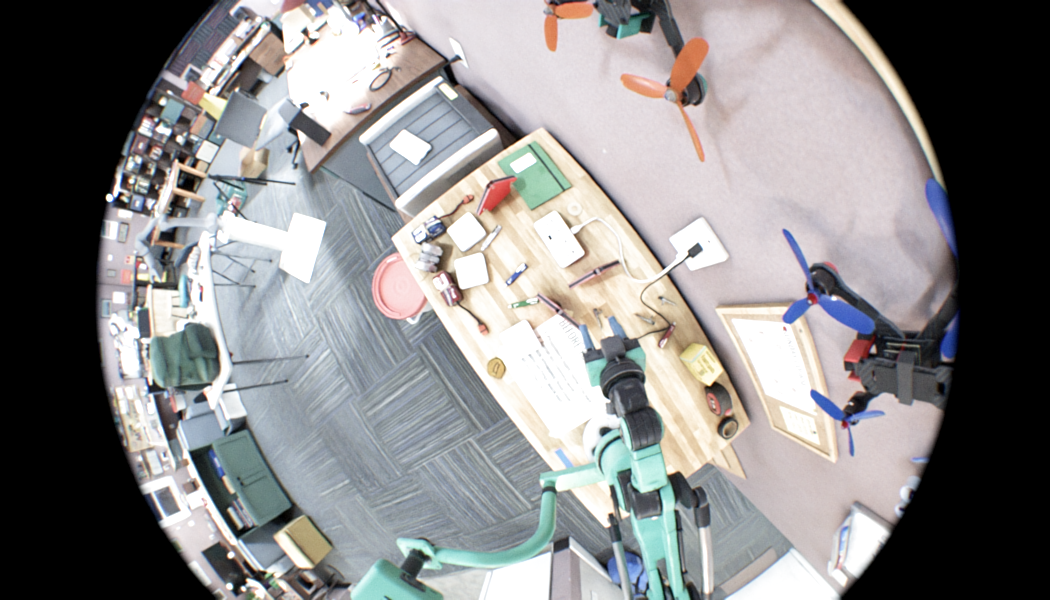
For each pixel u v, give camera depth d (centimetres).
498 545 139.5
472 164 70.2
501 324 58.0
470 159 67.7
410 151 68.3
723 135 21.0
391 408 149.6
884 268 9.5
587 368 32.9
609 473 38.8
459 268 57.8
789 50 7.8
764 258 26.4
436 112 70.0
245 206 176.5
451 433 145.3
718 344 52.6
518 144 59.3
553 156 58.4
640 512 22.8
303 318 159.4
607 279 56.2
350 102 80.0
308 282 159.3
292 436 158.7
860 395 12.3
